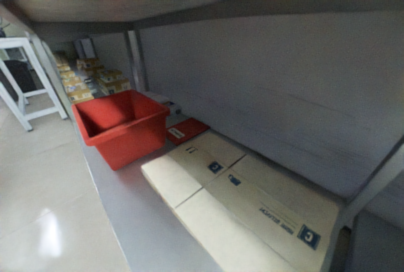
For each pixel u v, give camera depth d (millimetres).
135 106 804
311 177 576
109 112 747
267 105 601
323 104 455
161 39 932
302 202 376
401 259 295
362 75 363
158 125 577
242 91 661
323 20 375
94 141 413
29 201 650
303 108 505
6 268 440
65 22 671
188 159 520
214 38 651
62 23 665
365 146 414
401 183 381
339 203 416
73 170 822
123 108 790
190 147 574
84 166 850
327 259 306
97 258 480
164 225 379
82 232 549
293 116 541
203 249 333
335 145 473
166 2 435
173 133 724
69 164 862
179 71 928
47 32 641
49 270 444
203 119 944
